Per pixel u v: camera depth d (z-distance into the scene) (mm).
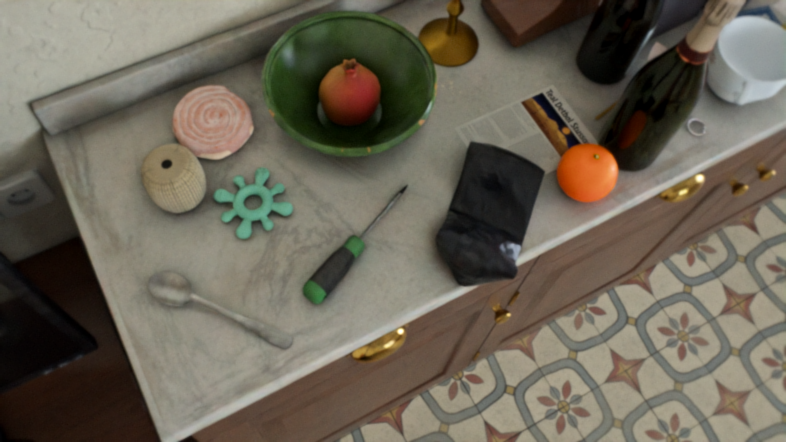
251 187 928
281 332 854
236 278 886
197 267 890
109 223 910
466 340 1368
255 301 874
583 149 915
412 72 973
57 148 955
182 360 836
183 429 802
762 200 1861
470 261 848
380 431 1705
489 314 1261
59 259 1201
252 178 951
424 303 884
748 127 1033
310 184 951
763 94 993
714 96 1055
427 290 892
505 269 841
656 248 1626
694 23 1118
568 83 1051
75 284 1183
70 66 904
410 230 929
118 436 1079
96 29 875
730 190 1450
